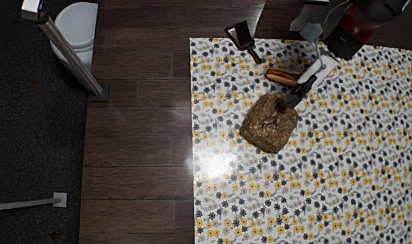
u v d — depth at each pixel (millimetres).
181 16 860
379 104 794
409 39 868
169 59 819
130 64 812
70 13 1186
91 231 686
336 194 719
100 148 744
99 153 740
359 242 684
